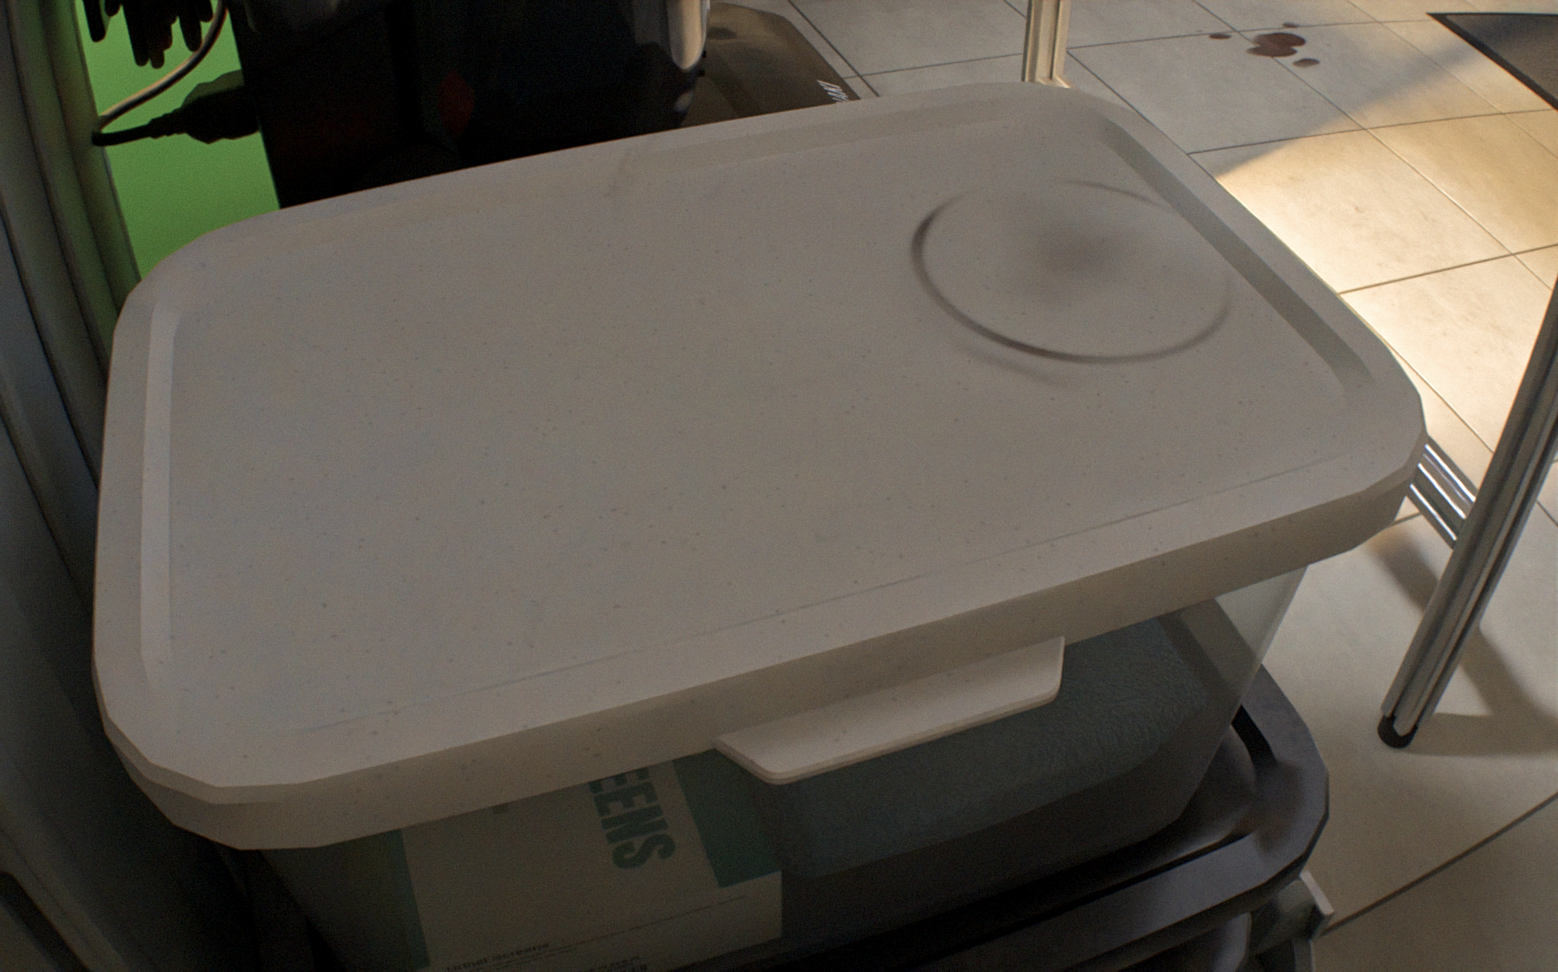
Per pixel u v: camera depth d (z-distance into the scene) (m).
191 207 0.876
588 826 0.427
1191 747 0.510
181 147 0.845
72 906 0.315
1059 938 0.443
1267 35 1.867
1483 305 1.359
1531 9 2.107
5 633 0.316
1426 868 0.847
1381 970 0.789
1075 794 0.495
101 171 0.568
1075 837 0.481
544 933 0.397
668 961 0.431
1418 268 1.408
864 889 0.466
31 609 0.352
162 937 0.385
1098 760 0.462
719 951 0.438
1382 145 1.625
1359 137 1.637
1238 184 1.528
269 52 0.495
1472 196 1.541
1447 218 1.495
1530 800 0.881
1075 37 1.823
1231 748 0.509
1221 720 0.520
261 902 0.446
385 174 0.557
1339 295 1.364
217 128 0.556
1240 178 1.539
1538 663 0.981
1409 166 1.587
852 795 0.430
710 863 0.418
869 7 1.884
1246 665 0.533
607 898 0.407
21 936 0.313
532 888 0.409
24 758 0.304
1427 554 1.078
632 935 0.412
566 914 0.403
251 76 0.498
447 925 0.398
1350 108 1.701
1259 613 1.032
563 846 0.421
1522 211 1.523
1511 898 0.818
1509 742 0.924
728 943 0.436
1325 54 1.832
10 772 0.289
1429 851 0.857
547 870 0.414
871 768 0.437
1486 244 1.456
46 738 0.329
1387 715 0.923
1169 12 1.910
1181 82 1.728
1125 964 0.449
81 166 0.523
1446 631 0.841
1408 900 0.829
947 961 0.437
